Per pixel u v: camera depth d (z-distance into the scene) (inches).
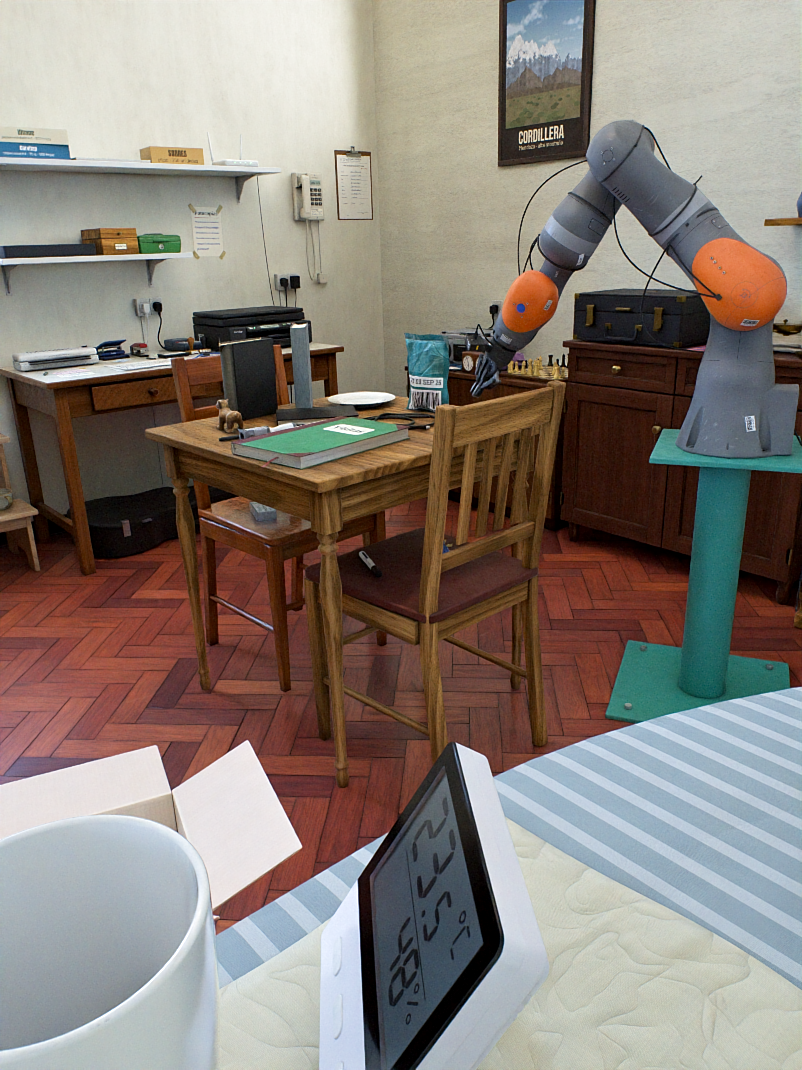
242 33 142.13
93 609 111.34
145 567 125.57
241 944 13.76
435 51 148.05
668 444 79.16
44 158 118.56
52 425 137.13
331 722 83.23
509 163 140.70
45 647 100.99
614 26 121.14
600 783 17.53
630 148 69.05
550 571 119.27
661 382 110.26
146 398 121.87
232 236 149.91
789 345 100.03
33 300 130.57
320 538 64.87
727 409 73.33
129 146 134.45
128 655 98.35
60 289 132.81
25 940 9.69
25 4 120.22
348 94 158.43
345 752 72.16
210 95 141.10
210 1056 8.59
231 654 97.81
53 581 121.30
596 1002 12.42
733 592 80.88
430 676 66.42
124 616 108.91
